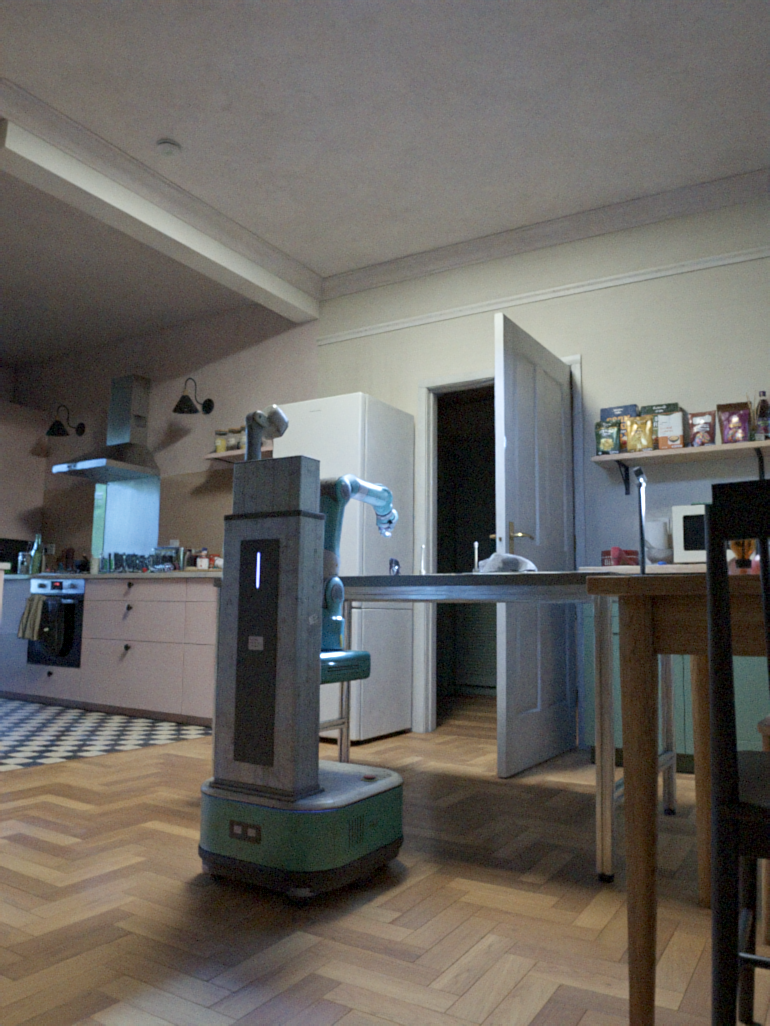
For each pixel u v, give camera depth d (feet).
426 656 14.273
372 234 14.293
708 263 12.362
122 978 4.435
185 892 5.886
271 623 6.063
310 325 16.690
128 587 15.587
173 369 18.829
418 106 10.539
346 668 6.622
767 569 2.969
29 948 4.773
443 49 9.402
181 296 17.242
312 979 4.505
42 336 19.821
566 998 4.286
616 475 12.791
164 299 17.414
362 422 13.205
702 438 11.433
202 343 18.403
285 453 13.930
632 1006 3.782
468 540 21.212
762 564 2.977
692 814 8.344
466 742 13.068
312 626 6.105
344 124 10.969
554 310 13.739
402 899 5.840
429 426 14.932
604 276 13.320
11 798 8.582
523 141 11.307
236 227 13.950
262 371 17.260
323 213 13.534
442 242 14.570
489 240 14.310
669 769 8.415
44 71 9.771
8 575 17.905
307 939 5.078
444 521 20.984
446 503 21.157
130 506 19.024
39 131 10.641
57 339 20.051
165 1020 3.983
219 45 9.352
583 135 11.115
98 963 4.614
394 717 13.546
